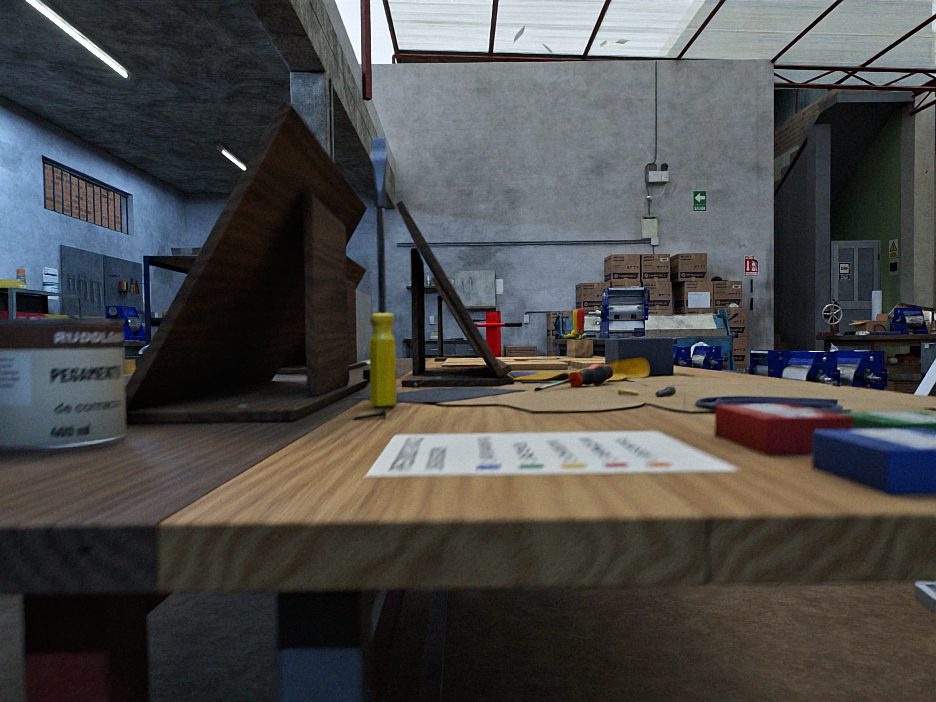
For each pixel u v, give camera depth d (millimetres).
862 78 8842
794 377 4153
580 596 2042
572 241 8803
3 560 260
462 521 260
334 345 809
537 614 1913
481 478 336
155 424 581
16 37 4285
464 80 8756
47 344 438
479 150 8783
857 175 11142
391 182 8330
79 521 265
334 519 262
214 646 1739
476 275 8801
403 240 8813
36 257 5700
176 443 468
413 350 1128
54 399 440
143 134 6293
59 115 5746
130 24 4129
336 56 4693
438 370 1305
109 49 4474
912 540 261
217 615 1937
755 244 8834
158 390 627
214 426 561
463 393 825
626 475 339
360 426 548
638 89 8769
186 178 7986
